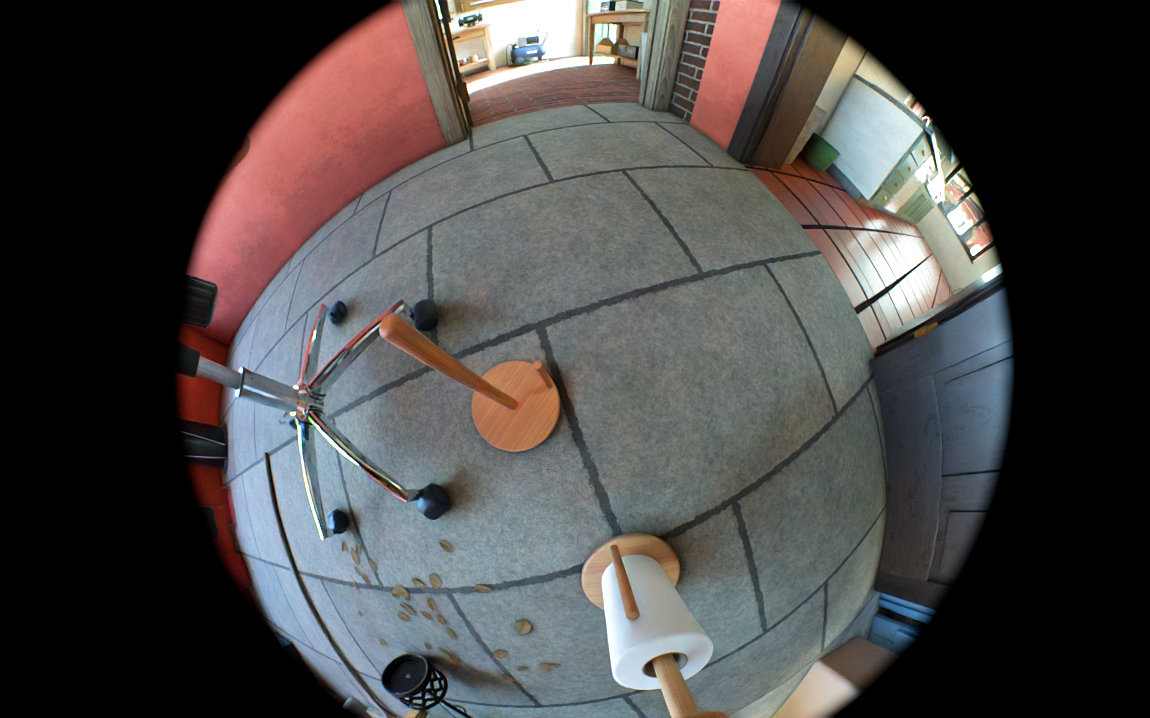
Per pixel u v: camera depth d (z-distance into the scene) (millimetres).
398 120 479
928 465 222
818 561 348
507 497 405
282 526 281
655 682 119
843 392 471
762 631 298
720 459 430
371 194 675
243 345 462
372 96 289
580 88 1008
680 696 75
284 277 572
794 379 477
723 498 410
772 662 245
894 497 333
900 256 768
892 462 375
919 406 287
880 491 384
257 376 150
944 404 194
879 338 531
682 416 452
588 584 346
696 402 460
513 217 579
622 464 427
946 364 185
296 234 547
